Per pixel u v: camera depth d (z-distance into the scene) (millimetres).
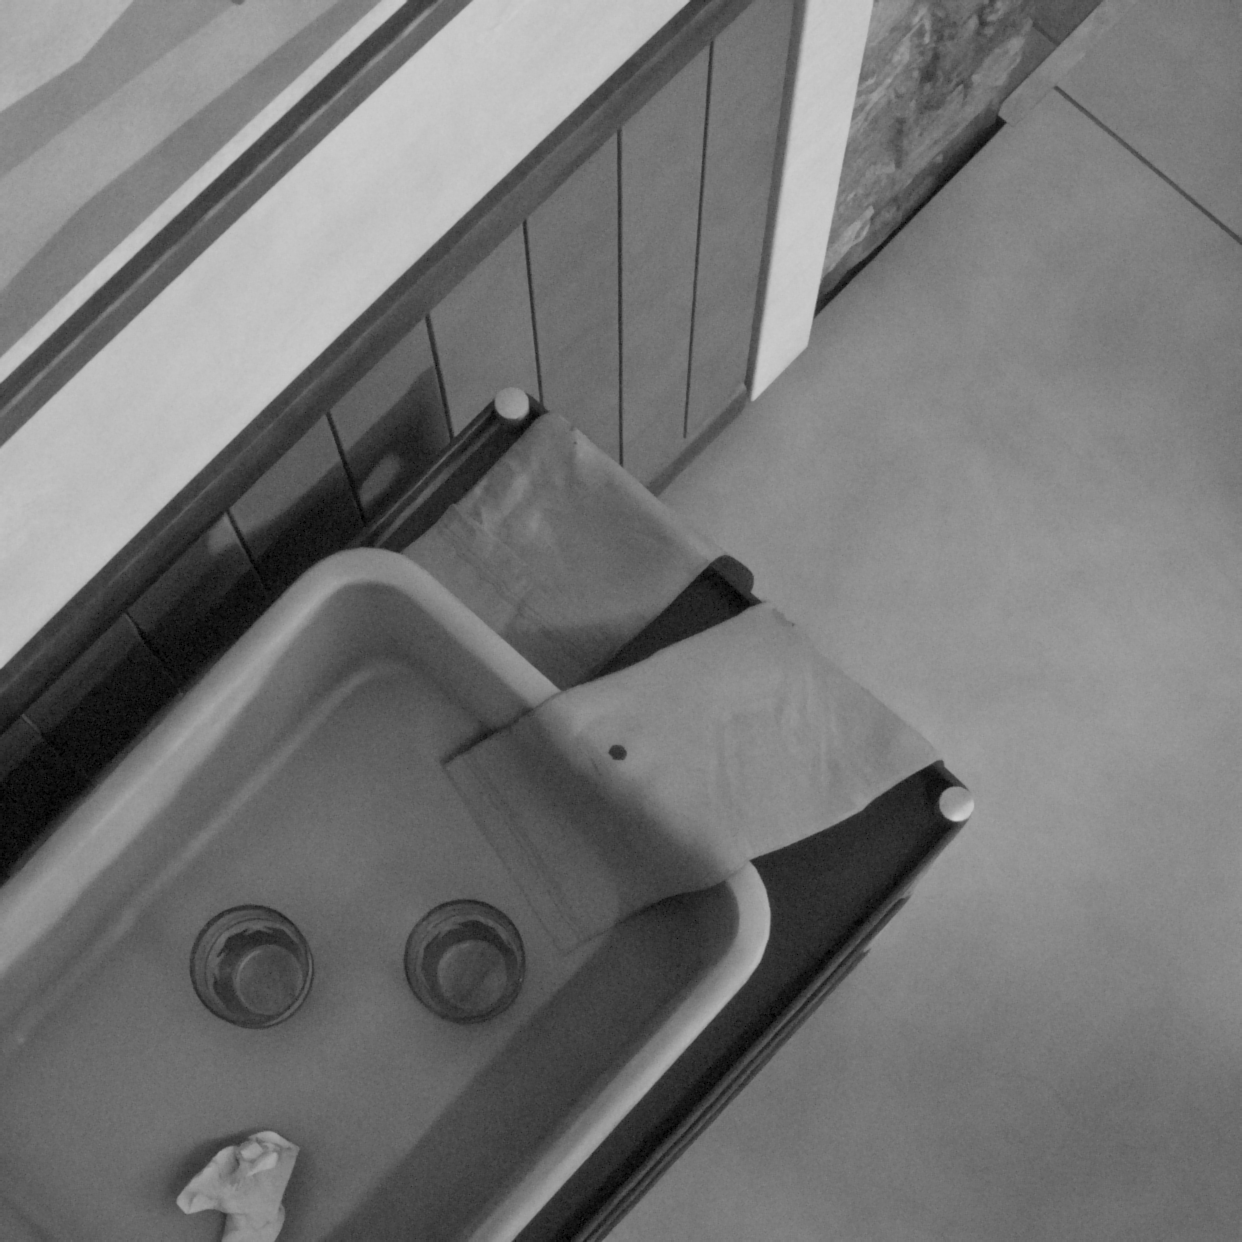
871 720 1698
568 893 1691
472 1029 1669
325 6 1233
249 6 1170
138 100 1150
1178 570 2642
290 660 1639
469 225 1641
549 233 1776
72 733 1728
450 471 1776
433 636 1640
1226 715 2600
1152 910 2546
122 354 1372
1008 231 2745
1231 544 2650
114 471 1482
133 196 1217
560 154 1661
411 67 1402
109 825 1580
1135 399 2693
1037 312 2720
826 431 2683
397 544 1763
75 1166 1644
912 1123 2490
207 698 1590
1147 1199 2468
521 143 1629
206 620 1785
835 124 2140
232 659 1597
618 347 2142
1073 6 2821
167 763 1589
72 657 1610
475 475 1776
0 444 1266
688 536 1738
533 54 1533
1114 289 2727
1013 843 2565
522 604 1747
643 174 1847
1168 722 2598
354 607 1653
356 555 1615
